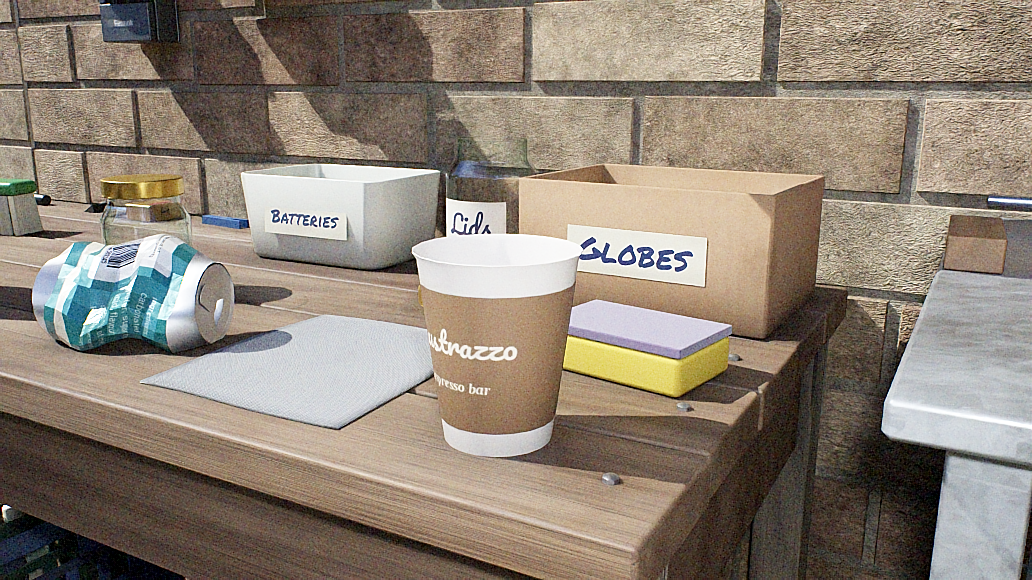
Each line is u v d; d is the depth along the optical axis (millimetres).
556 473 389
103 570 1090
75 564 1054
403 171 893
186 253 579
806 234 661
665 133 804
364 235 792
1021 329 368
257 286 743
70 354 556
